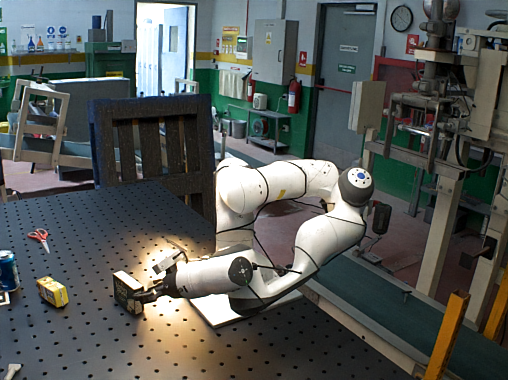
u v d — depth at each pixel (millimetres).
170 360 1014
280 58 5657
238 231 1222
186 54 7523
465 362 1737
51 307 1165
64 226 1666
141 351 1035
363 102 2925
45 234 1564
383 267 2591
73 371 940
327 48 5384
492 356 1768
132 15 6538
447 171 1737
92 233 1629
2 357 946
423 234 3810
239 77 6755
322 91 5593
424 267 2543
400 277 3072
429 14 3762
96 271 1373
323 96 5593
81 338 1056
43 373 923
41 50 5777
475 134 1995
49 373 922
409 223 4035
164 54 8231
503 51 1794
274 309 1248
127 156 2729
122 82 4643
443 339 1573
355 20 4921
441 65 1840
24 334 1039
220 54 7289
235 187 1109
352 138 5292
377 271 2499
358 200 1149
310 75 5552
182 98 2745
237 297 1039
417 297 2244
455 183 2280
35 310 1142
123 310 1189
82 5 6040
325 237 1106
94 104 2429
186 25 7335
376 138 3033
